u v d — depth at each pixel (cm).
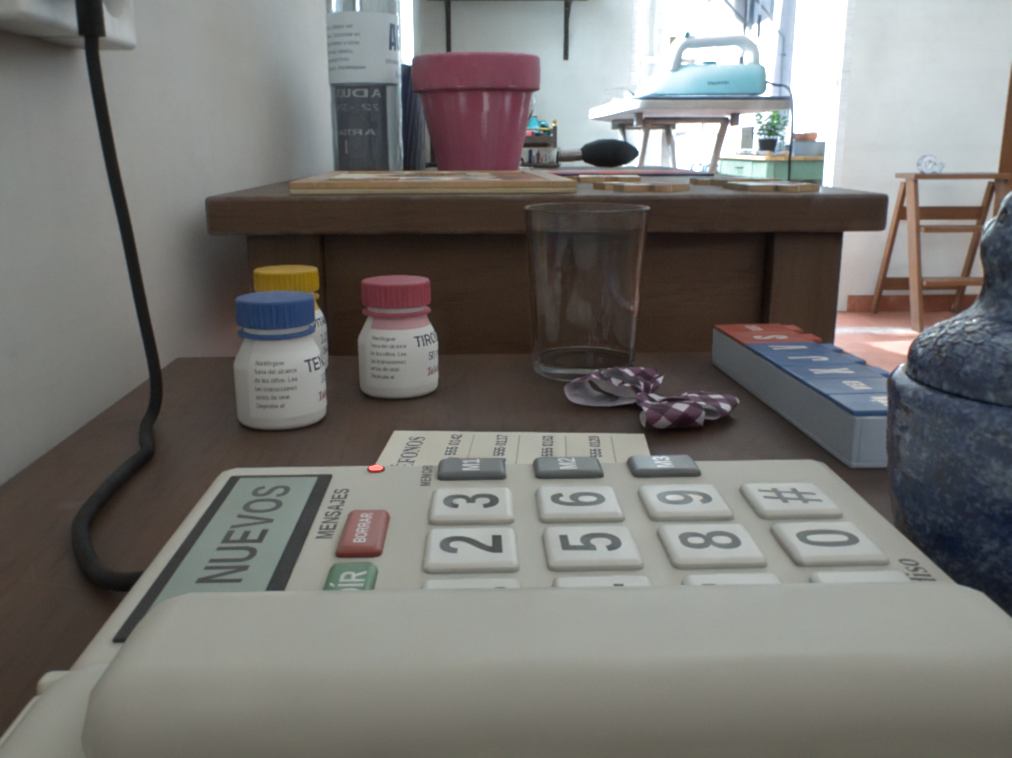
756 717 13.2
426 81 98.3
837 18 416.5
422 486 28.6
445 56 96.4
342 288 72.3
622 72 399.8
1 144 43.0
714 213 68.0
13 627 27.0
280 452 42.3
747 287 73.5
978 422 25.6
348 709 13.1
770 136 558.4
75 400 50.7
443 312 73.1
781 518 26.0
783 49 630.0
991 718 13.4
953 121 410.0
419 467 30.3
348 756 13.0
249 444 43.5
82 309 51.7
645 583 21.7
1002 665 13.7
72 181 50.6
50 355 47.8
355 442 43.7
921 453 27.4
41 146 47.0
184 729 12.9
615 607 15.2
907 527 28.9
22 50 45.2
